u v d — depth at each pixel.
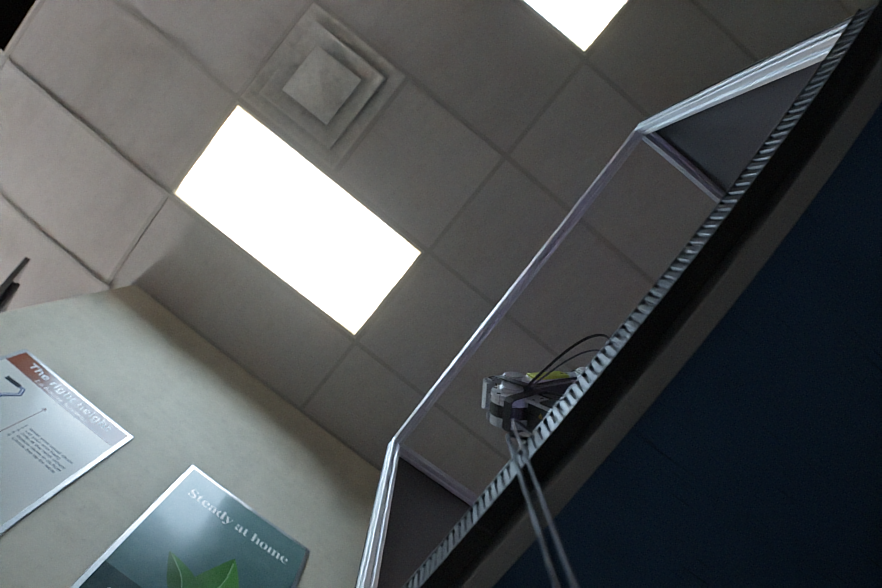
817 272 0.608
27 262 2.319
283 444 2.389
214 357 2.617
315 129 2.547
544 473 0.614
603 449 0.608
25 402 1.489
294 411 2.729
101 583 1.200
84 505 1.369
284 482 2.149
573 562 0.665
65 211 2.600
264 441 2.301
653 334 0.589
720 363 0.625
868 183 0.592
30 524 1.197
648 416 0.634
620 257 2.668
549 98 2.542
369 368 2.748
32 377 1.593
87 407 1.675
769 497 0.655
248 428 2.299
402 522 1.278
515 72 2.521
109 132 2.540
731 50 2.506
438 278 2.676
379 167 2.585
